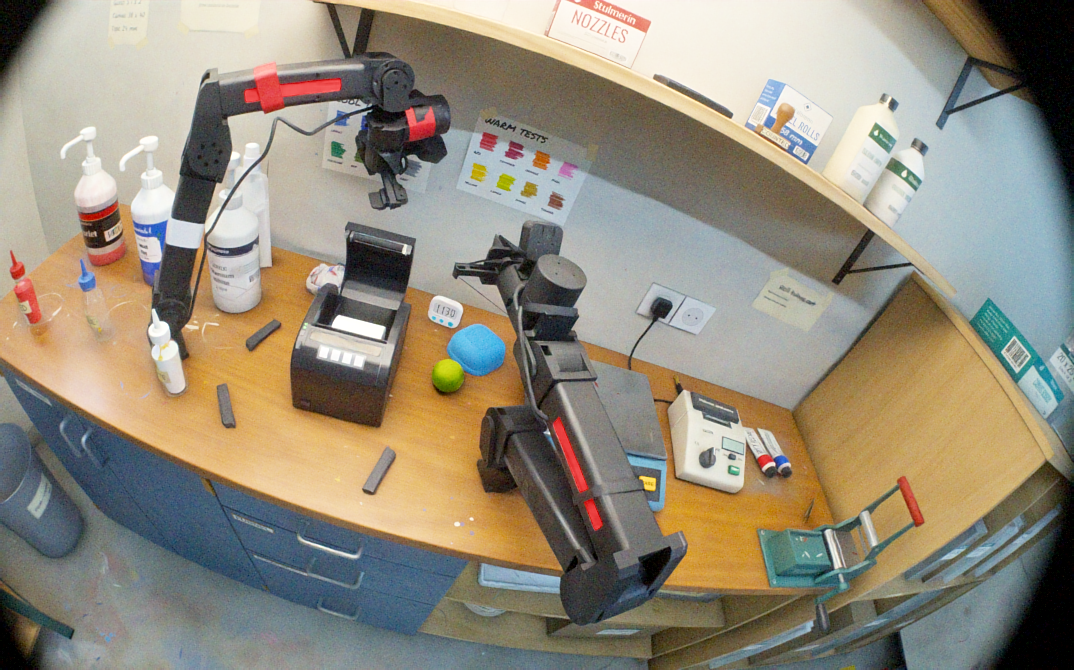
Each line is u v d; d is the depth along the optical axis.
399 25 0.599
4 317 0.462
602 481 0.386
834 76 0.560
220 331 0.666
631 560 0.333
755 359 1.005
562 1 0.473
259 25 0.583
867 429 0.815
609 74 0.458
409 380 0.738
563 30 0.501
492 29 0.433
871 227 0.531
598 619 0.366
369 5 0.414
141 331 0.596
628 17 0.483
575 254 0.868
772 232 0.785
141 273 0.682
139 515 0.800
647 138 0.701
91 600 0.782
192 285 0.713
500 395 0.782
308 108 0.697
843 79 0.558
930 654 1.123
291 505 0.519
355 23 0.594
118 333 0.572
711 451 0.746
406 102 0.520
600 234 0.834
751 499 0.785
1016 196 0.572
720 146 0.690
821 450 0.943
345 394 0.595
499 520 0.602
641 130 0.692
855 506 0.778
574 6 0.477
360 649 1.069
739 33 0.553
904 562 0.591
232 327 0.682
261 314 0.727
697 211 0.779
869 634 1.206
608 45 0.512
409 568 0.675
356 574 0.739
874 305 0.858
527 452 0.525
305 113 0.703
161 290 0.494
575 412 0.433
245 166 0.670
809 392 1.065
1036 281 0.691
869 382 0.845
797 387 1.056
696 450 0.766
